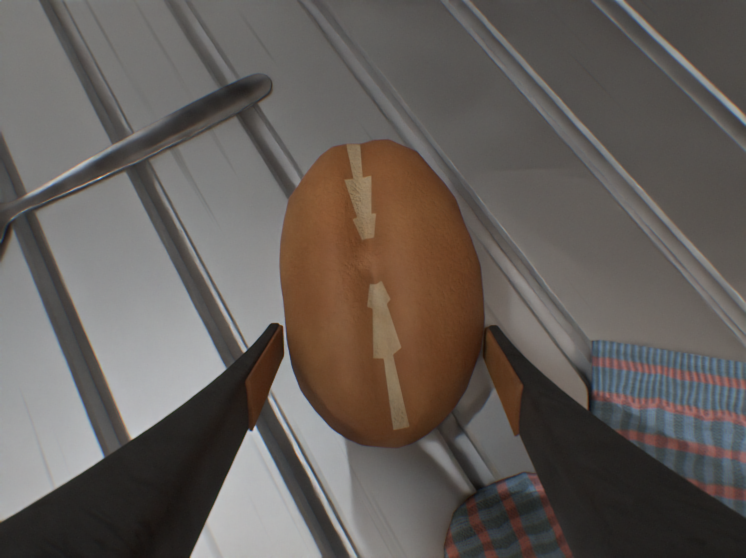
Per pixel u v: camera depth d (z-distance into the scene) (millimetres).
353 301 143
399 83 219
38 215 216
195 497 93
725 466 160
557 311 187
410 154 166
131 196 215
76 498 82
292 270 156
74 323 213
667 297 181
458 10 238
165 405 187
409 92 217
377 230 151
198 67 232
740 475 159
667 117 202
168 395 188
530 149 204
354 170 163
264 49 231
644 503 80
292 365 160
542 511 160
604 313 182
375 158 164
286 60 228
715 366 169
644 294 182
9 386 195
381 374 144
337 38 244
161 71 233
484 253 192
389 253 146
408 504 169
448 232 152
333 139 214
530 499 162
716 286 184
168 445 97
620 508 80
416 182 156
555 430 104
